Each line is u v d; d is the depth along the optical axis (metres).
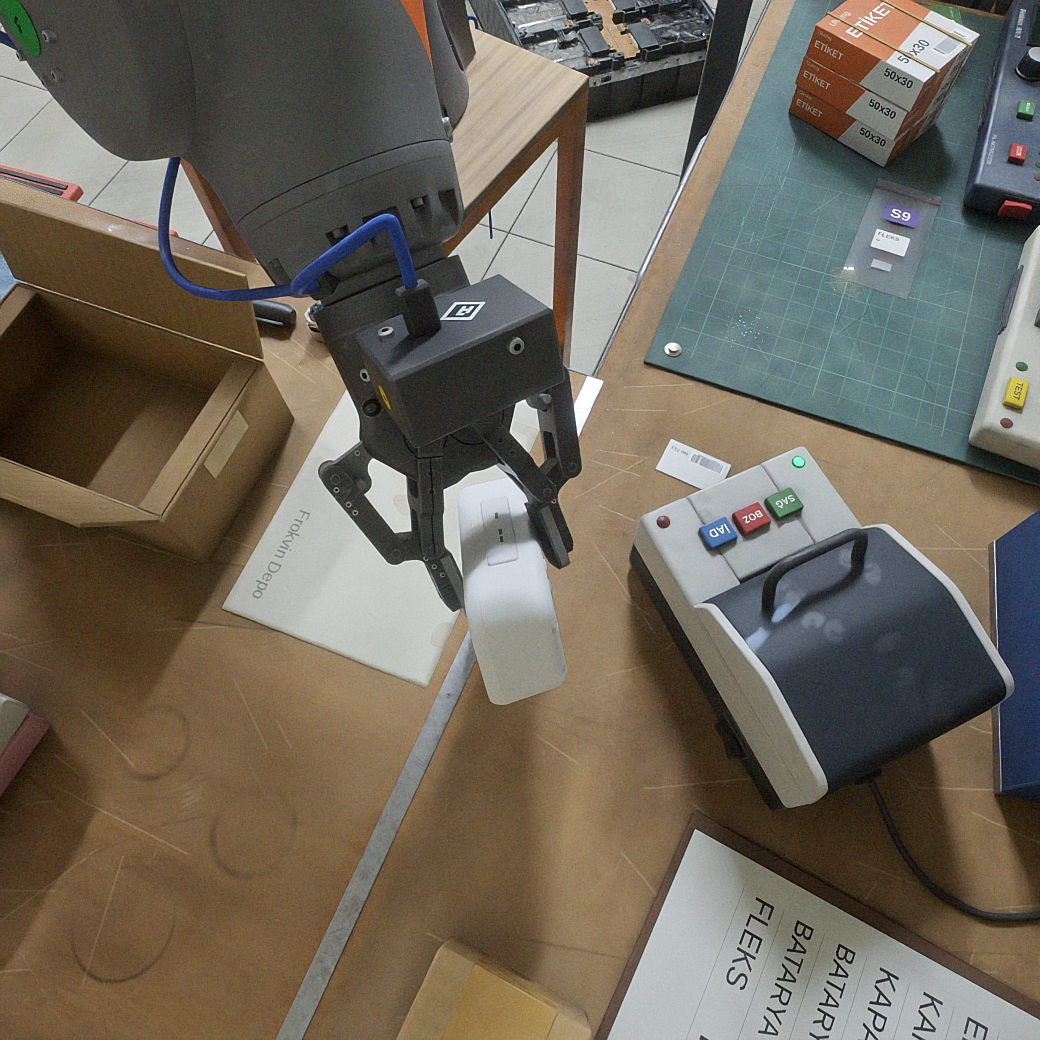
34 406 0.608
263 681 0.517
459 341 0.271
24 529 0.567
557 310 1.391
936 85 0.654
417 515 0.381
